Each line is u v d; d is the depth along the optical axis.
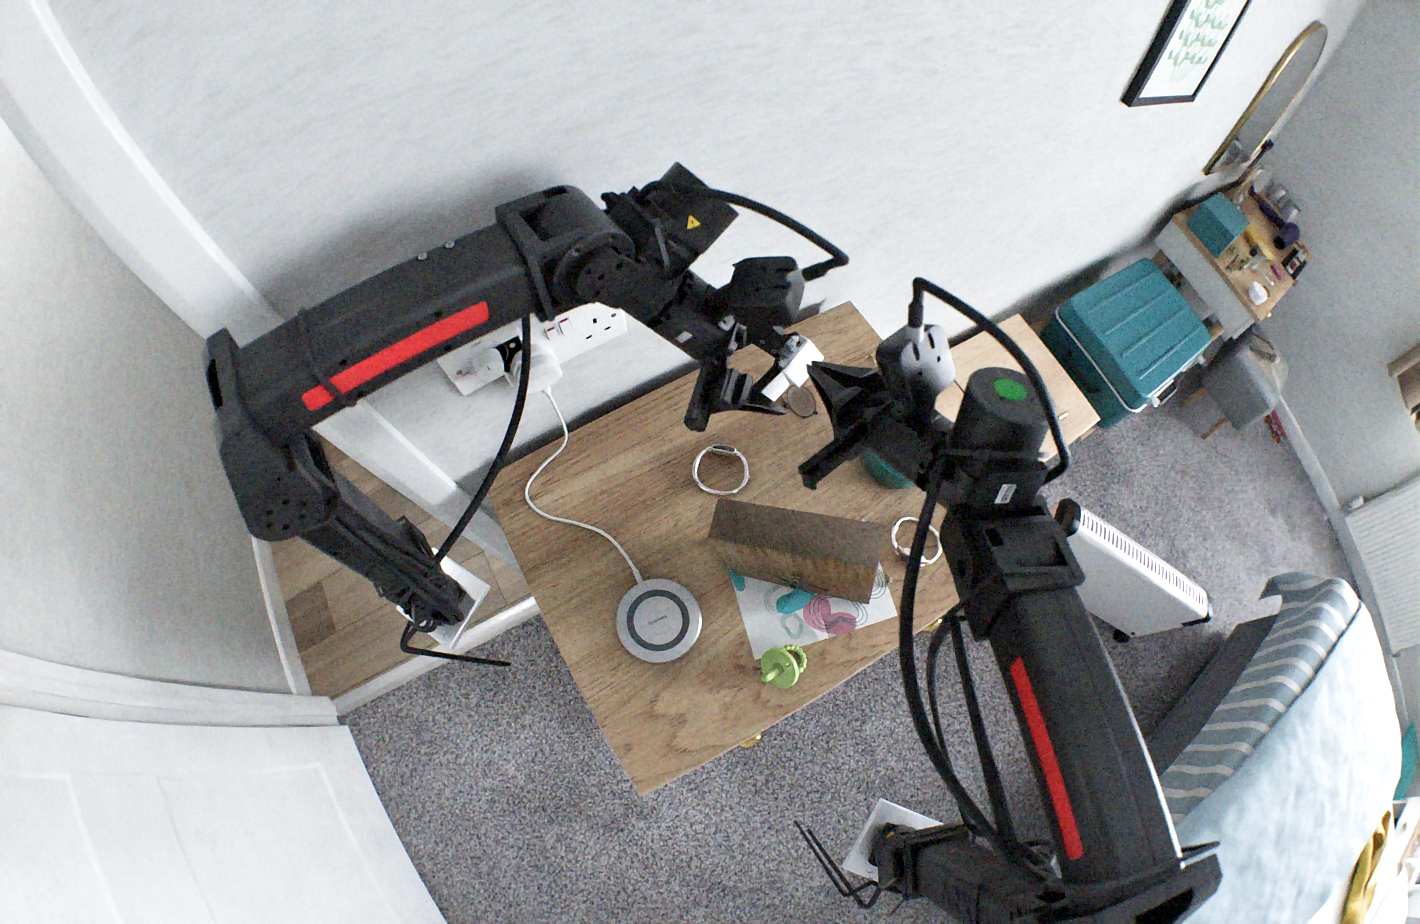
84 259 0.895
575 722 1.512
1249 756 0.867
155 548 1.038
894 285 0.895
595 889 1.335
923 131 0.564
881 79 0.462
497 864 1.345
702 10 0.323
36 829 0.268
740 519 0.539
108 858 0.391
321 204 0.301
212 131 0.202
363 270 0.372
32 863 0.218
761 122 0.456
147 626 0.896
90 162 0.141
